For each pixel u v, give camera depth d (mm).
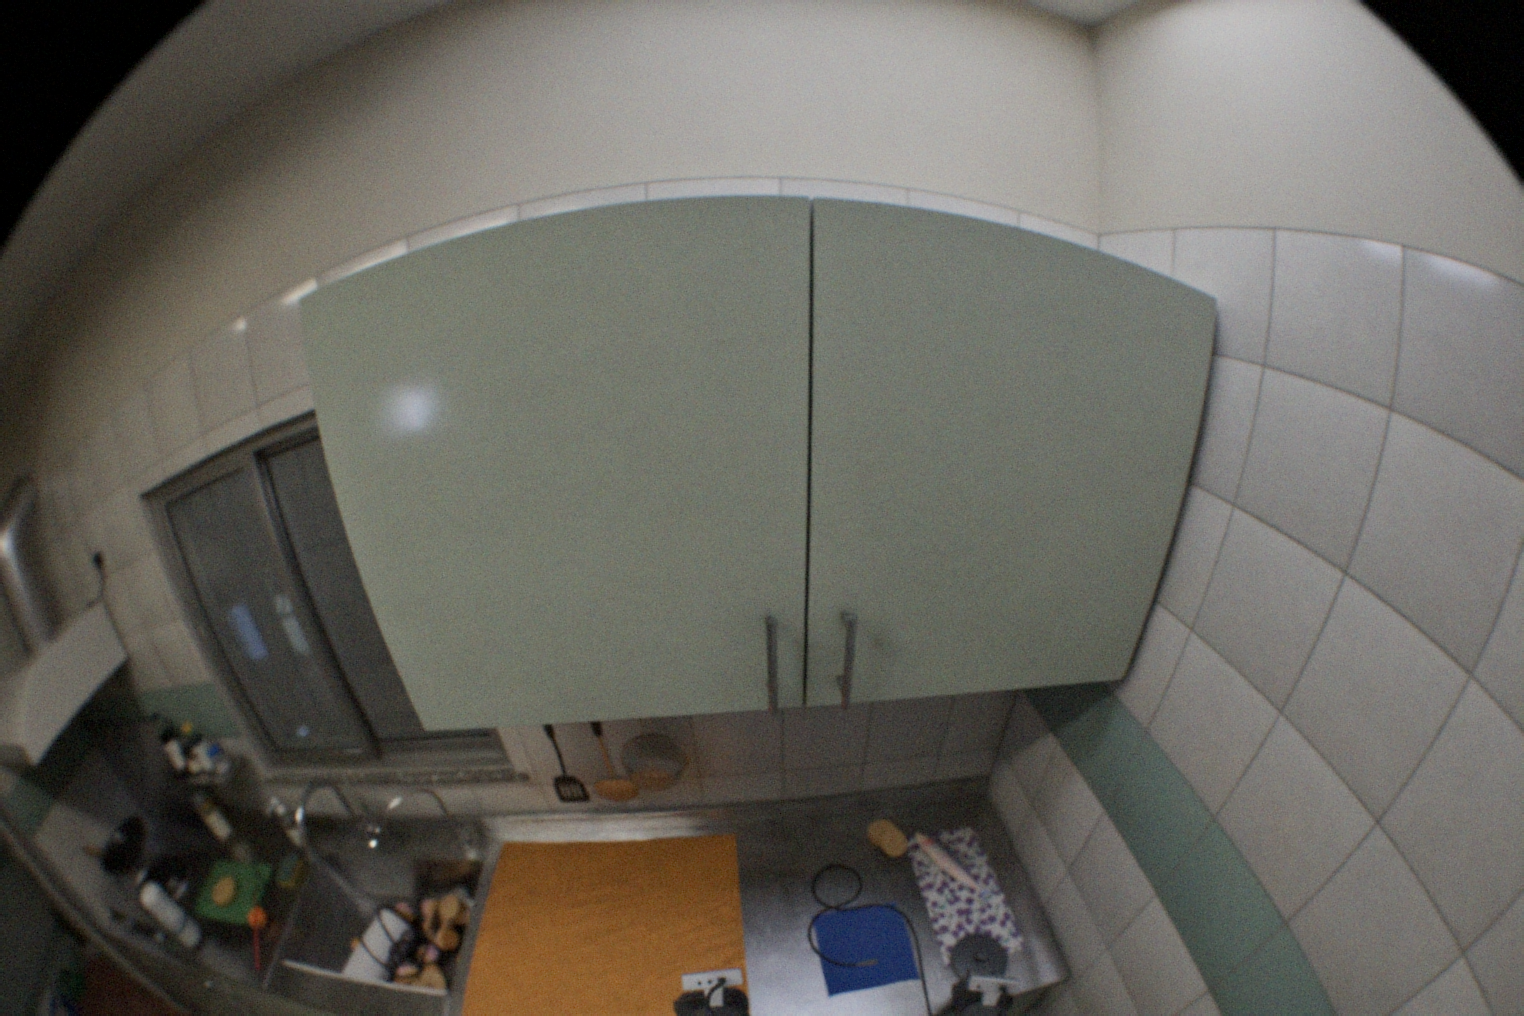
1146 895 743
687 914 1104
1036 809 1135
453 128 413
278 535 782
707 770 1239
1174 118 328
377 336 377
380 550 517
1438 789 244
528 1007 891
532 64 371
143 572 673
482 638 608
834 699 729
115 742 895
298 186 371
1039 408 517
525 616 599
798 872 1201
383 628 576
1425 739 266
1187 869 650
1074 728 980
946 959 1001
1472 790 197
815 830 1303
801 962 1012
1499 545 153
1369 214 152
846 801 1321
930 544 608
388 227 490
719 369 469
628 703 693
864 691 727
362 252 501
